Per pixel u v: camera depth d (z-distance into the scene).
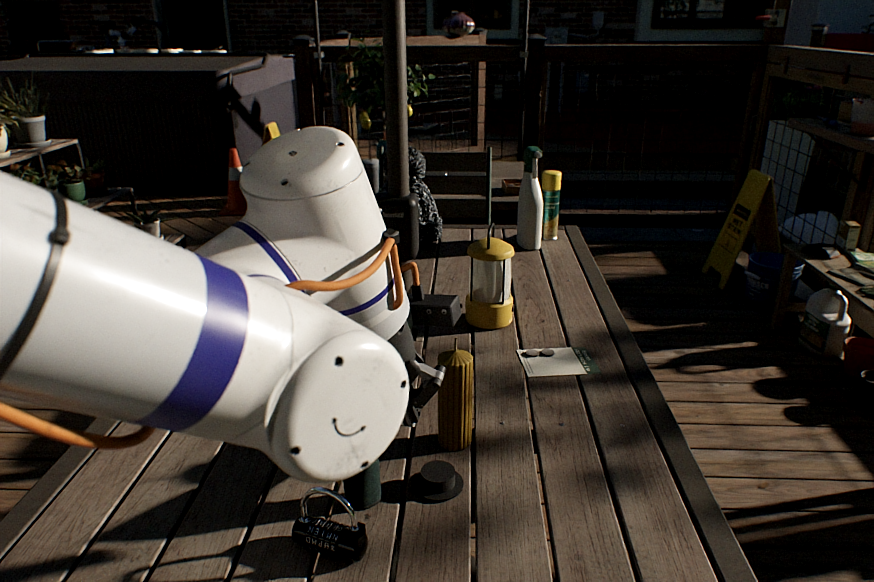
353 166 0.527
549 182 1.776
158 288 0.318
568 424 1.008
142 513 0.831
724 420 2.327
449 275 1.591
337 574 0.738
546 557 0.760
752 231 3.873
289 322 0.380
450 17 5.738
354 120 5.332
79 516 0.826
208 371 0.337
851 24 8.910
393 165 1.150
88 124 5.148
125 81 4.976
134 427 1.005
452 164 2.438
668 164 6.924
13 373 0.285
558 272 1.607
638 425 1.005
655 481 0.884
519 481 0.885
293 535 0.765
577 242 1.816
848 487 1.994
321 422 0.385
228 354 0.343
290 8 9.520
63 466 0.917
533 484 0.879
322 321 0.405
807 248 2.751
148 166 5.256
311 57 3.866
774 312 2.956
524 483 0.881
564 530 0.800
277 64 6.251
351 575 0.737
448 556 0.762
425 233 1.793
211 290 0.344
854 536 1.807
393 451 0.947
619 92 9.757
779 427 2.286
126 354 0.307
